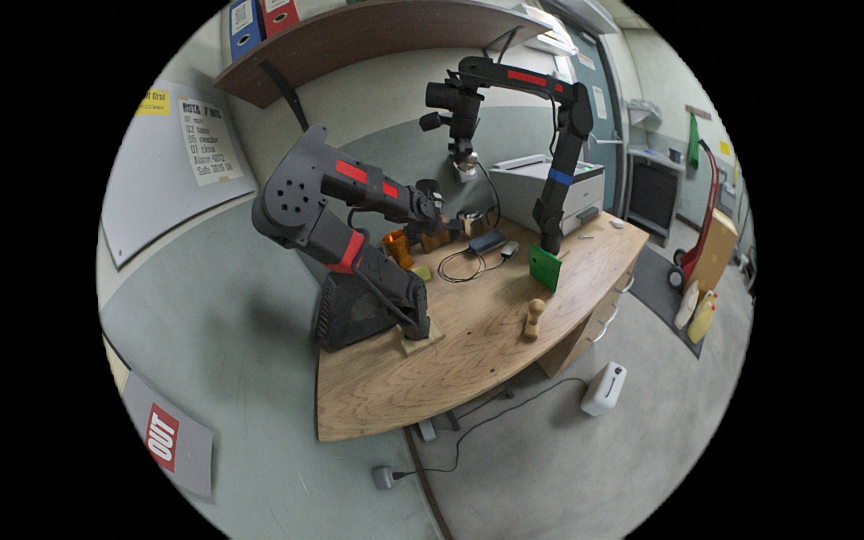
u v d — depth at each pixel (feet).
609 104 2.146
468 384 0.958
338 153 0.603
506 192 2.029
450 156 2.029
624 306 2.664
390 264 0.934
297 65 0.690
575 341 1.640
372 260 0.818
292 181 0.424
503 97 1.736
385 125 1.647
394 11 0.446
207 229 0.685
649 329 1.933
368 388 1.101
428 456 2.109
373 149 1.755
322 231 0.592
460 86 0.810
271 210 0.382
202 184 0.586
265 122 1.114
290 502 0.278
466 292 1.550
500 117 1.899
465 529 0.851
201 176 0.563
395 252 1.924
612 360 2.091
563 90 0.634
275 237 0.540
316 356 1.562
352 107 1.421
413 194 1.083
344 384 1.161
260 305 1.106
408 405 0.948
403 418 0.886
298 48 0.487
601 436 1.254
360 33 0.630
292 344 1.304
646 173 2.715
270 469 0.379
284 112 1.156
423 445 2.291
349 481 0.797
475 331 1.233
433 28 0.767
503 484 1.391
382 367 1.215
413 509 0.977
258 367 0.817
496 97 1.724
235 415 0.438
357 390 1.103
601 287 1.060
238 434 0.373
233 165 0.957
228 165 0.883
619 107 1.978
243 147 1.133
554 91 0.661
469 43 1.103
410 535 0.552
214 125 0.574
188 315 0.417
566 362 2.101
